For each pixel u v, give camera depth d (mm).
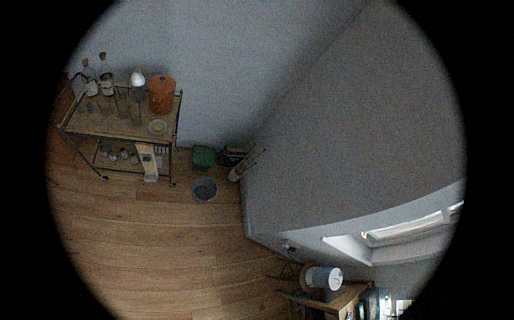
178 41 663
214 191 1394
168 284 953
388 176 487
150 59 709
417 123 392
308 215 838
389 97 491
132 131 686
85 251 708
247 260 1367
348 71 672
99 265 729
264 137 1388
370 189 550
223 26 640
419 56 345
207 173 1595
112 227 931
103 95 657
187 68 830
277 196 1122
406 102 426
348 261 1063
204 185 1487
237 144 1556
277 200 1116
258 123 1431
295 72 960
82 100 570
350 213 615
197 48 728
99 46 506
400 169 447
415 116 397
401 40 398
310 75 928
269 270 1409
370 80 565
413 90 395
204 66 843
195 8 526
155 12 484
